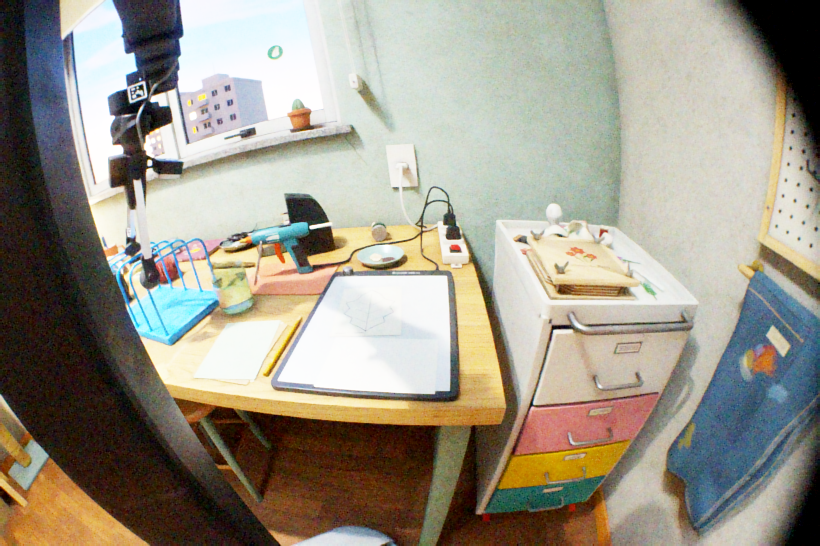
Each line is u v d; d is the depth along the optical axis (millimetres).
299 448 1223
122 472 68
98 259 69
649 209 521
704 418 250
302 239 797
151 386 84
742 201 188
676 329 299
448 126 752
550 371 446
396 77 713
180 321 605
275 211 1015
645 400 414
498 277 760
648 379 391
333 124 893
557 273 418
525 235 681
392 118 781
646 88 372
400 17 605
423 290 576
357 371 428
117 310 75
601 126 587
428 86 705
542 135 677
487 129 724
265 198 998
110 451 65
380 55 686
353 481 1059
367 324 514
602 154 630
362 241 854
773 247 126
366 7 606
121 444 65
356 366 437
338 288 632
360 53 694
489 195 822
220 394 448
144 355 88
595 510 663
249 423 1119
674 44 208
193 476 85
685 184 350
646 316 353
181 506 82
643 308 349
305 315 586
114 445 65
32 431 53
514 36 542
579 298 411
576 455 531
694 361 363
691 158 305
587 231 527
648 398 410
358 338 488
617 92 504
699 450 250
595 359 410
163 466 74
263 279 740
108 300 70
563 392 459
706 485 205
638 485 486
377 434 1224
